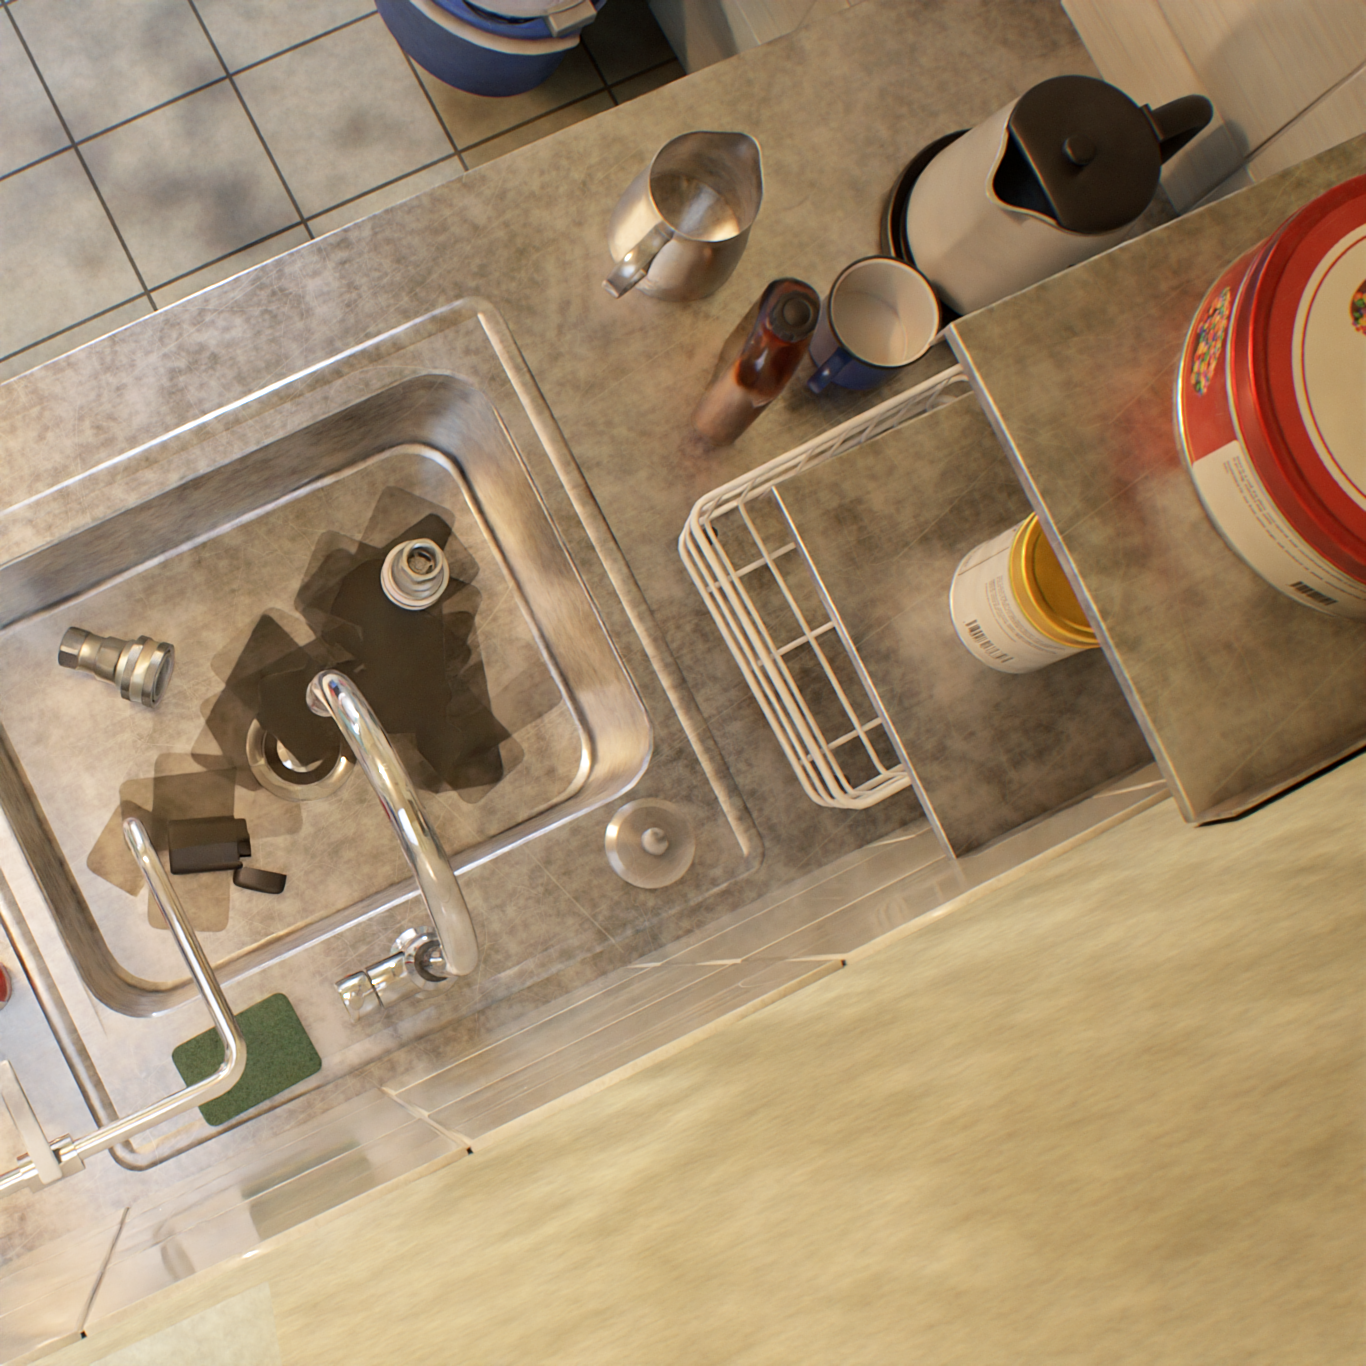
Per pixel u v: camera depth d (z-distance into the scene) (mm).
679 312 1771
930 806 1299
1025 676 1305
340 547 1927
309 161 2684
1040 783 1300
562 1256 731
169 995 1851
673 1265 636
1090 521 968
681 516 1758
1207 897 783
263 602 1924
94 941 1886
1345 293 896
